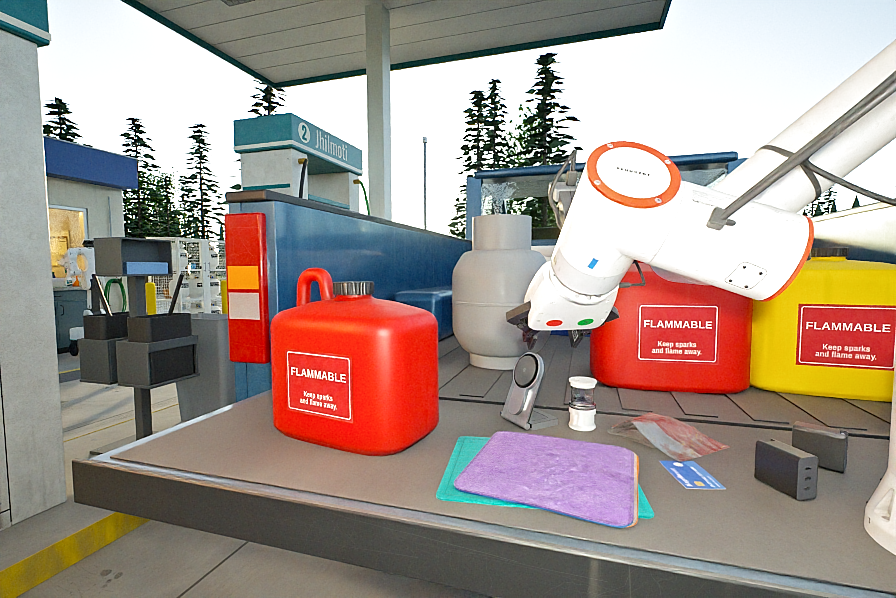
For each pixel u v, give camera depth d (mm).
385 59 5219
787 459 558
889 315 937
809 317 990
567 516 518
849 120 273
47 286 1859
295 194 3430
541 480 584
